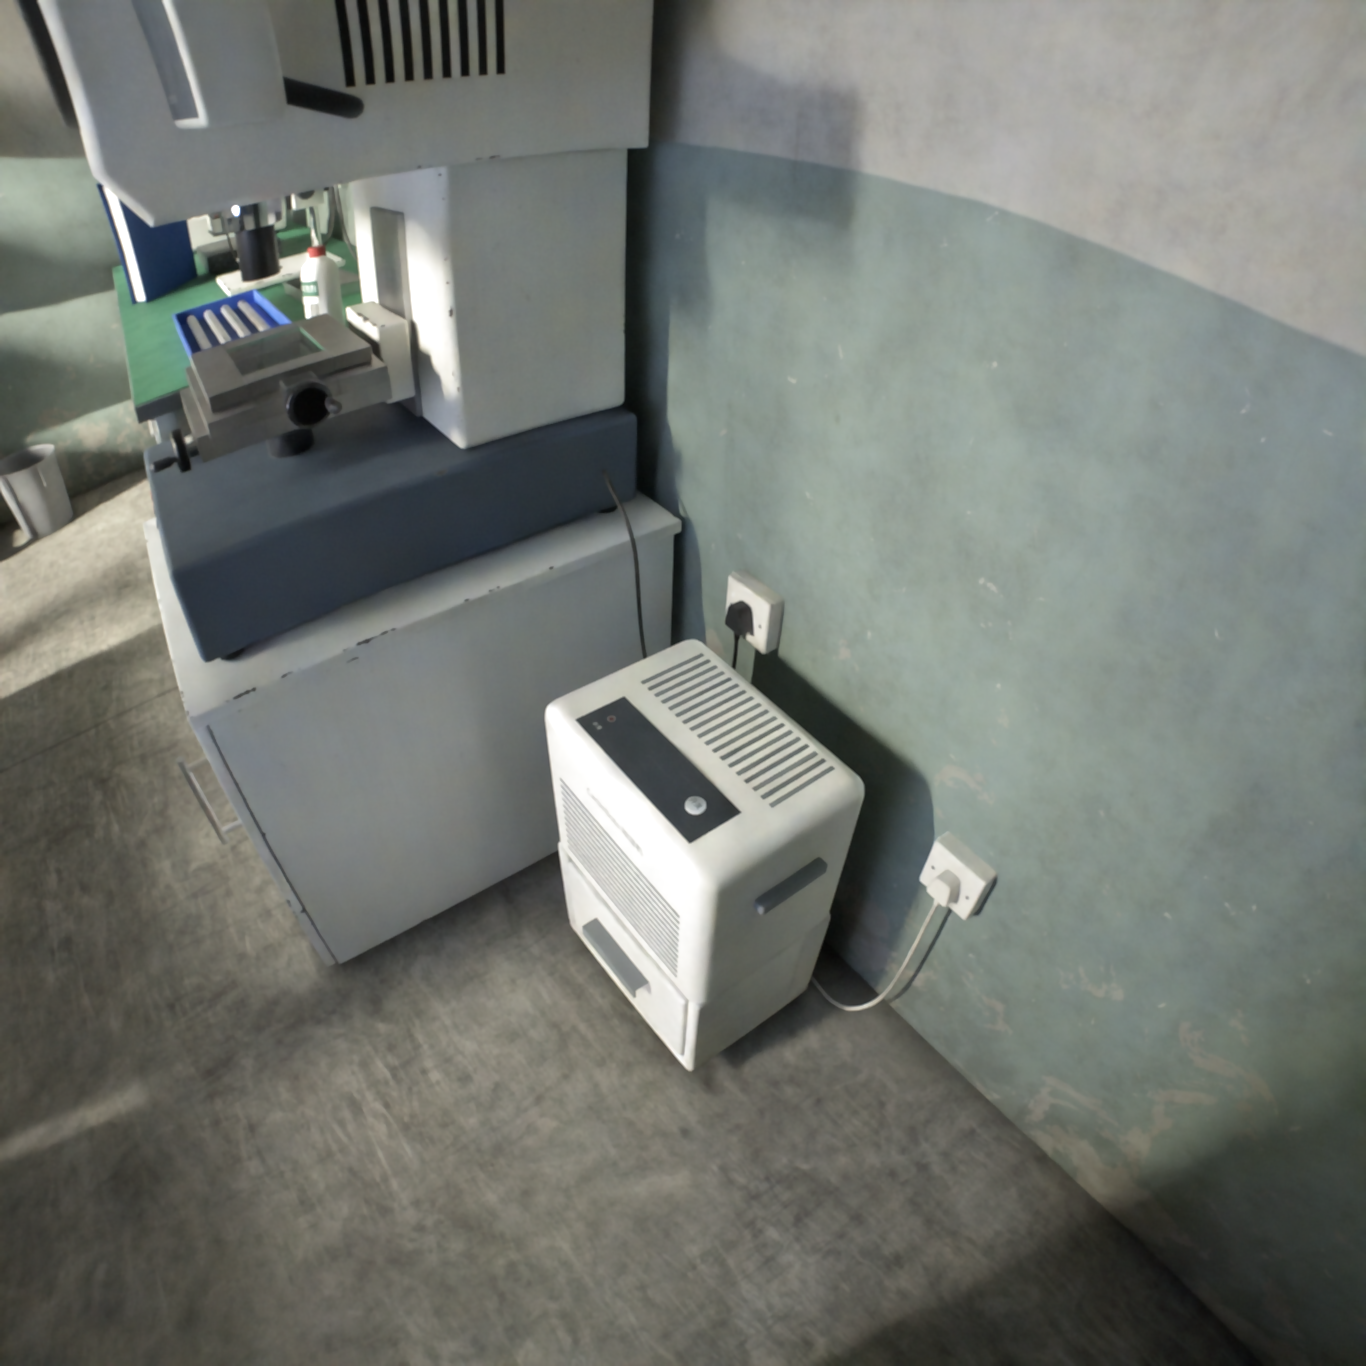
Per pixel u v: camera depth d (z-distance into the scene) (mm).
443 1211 966
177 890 1315
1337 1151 620
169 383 1139
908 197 655
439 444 992
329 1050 1134
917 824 1031
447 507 971
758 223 818
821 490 931
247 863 1382
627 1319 871
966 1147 1075
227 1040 1114
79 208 1952
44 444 2201
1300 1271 705
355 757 1019
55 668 1741
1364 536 452
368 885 1167
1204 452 543
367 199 928
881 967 1239
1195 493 565
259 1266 858
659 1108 1121
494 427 980
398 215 841
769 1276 927
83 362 2220
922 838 1034
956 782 941
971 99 548
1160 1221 879
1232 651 589
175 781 1509
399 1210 956
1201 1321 843
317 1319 820
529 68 670
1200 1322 842
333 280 1211
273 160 581
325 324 960
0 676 1704
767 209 798
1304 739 552
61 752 1532
